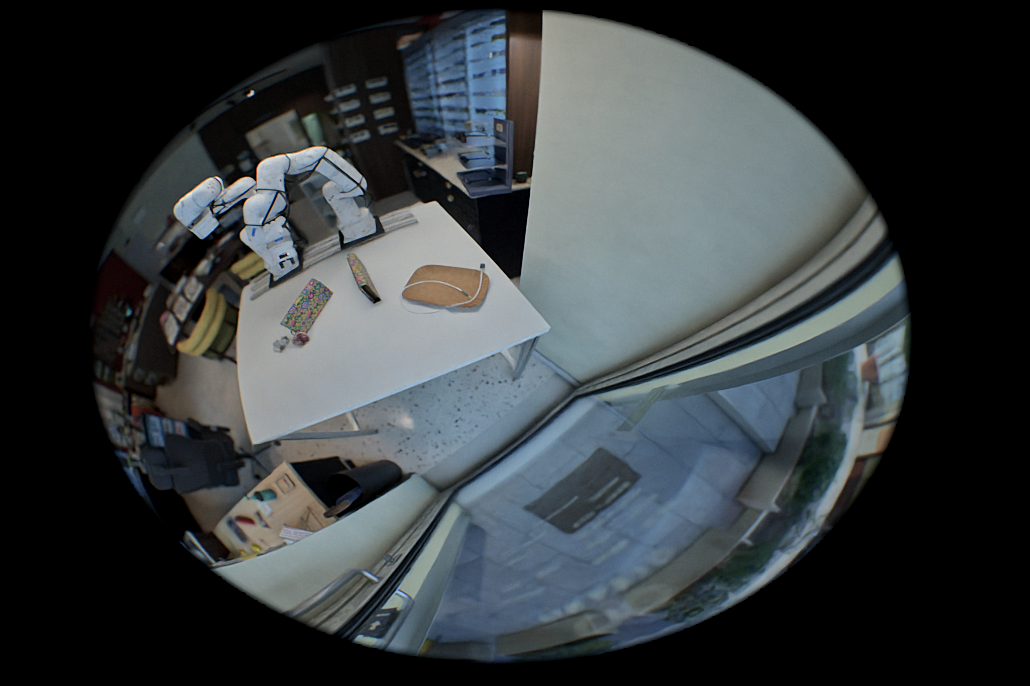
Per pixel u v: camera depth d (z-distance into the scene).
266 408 0.500
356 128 1.269
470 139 0.674
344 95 0.747
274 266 0.633
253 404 0.501
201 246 1.972
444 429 1.319
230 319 1.139
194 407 1.202
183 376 1.347
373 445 1.257
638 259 0.452
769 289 0.251
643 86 0.103
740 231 0.230
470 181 0.844
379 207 2.333
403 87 0.941
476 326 0.615
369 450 1.241
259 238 0.389
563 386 1.431
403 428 1.315
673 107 0.117
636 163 0.264
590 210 0.429
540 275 0.777
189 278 1.087
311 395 0.528
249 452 1.014
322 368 0.563
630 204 0.351
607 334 0.775
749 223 0.205
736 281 0.303
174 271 1.546
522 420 1.344
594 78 0.127
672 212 0.304
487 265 0.704
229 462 0.660
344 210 0.624
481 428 1.324
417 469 1.201
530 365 1.493
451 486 1.158
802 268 0.164
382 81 0.733
